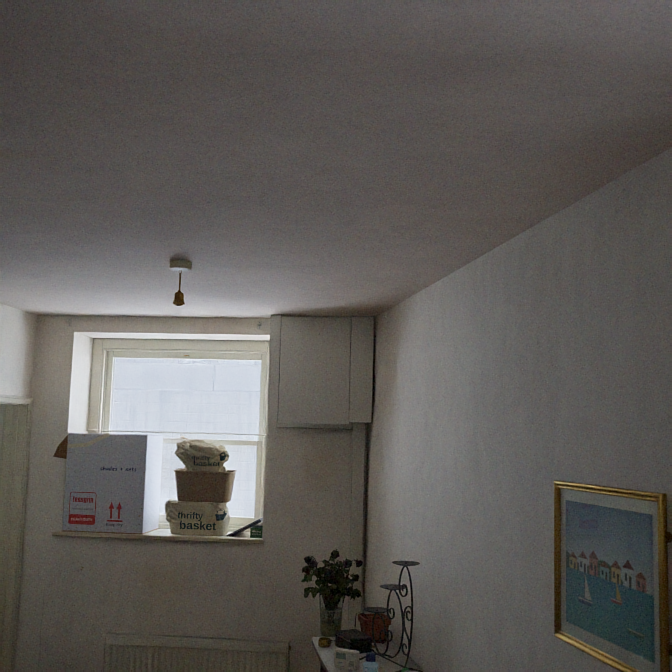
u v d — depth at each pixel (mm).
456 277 3412
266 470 4861
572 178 2193
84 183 2355
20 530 4906
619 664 2034
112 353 5406
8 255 3362
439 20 1387
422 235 2848
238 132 1925
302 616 4745
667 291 1933
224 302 4409
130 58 1559
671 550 1869
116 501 4902
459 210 2527
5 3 1370
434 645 3462
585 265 2330
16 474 4939
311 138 1951
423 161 2091
